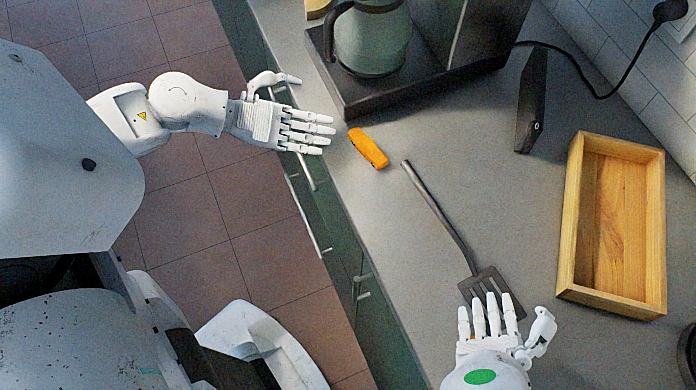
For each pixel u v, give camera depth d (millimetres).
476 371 458
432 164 933
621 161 932
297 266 1779
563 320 804
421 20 976
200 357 673
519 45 1075
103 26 2287
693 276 843
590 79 1035
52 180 202
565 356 778
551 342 788
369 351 1396
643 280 827
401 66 963
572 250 803
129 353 248
